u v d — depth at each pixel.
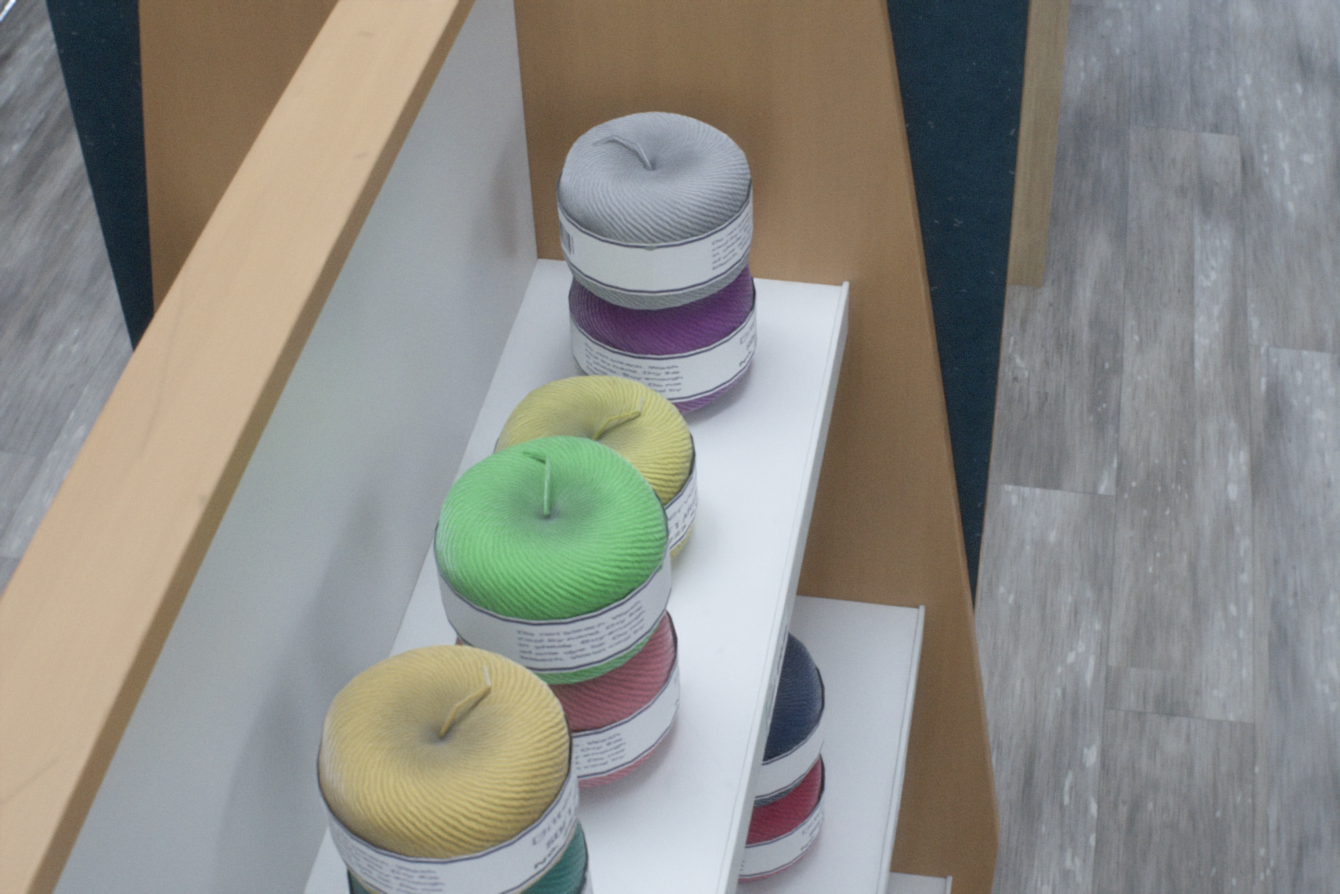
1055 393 2.818
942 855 1.633
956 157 1.201
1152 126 3.278
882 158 1.187
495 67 1.135
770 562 1.091
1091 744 2.375
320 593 0.932
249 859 0.868
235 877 0.852
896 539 1.397
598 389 1.083
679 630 1.058
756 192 1.220
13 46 3.574
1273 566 2.570
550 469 0.933
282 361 0.801
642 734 0.963
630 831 0.966
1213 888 2.220
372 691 0.839
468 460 1.154
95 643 0.688
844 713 1.373
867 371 1.300
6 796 0.641
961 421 1.342
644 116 1.133
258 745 0.868
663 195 1.079
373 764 0.811
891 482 1.362
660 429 1.059
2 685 0.675
